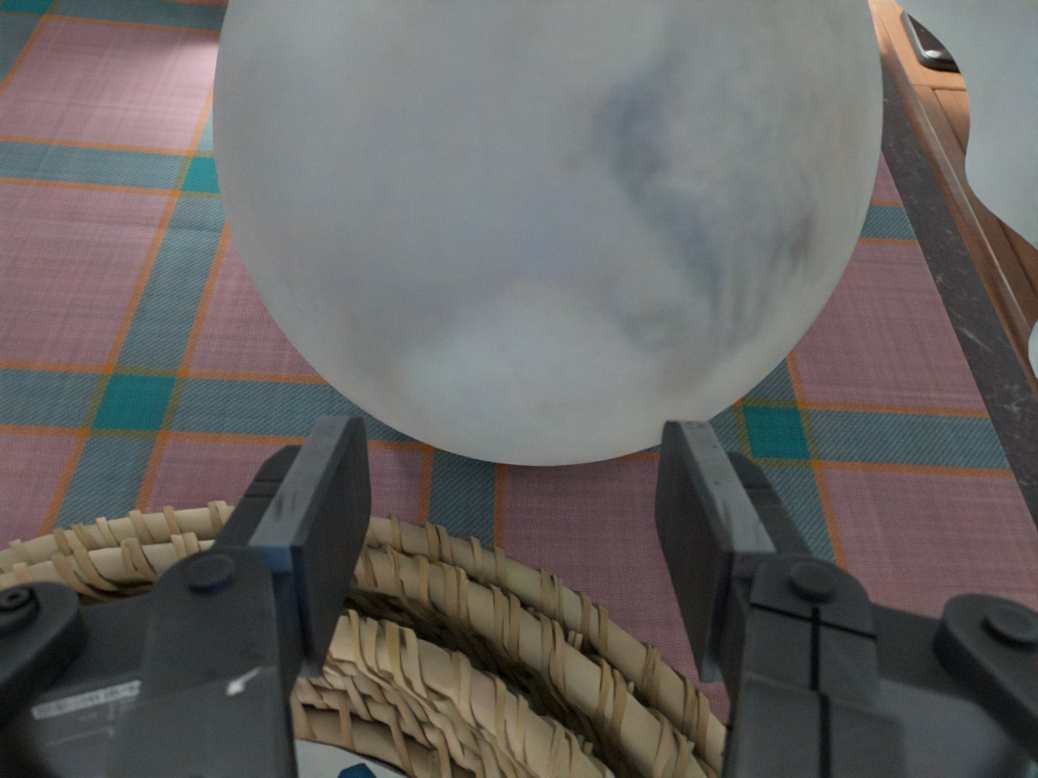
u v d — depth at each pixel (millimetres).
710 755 153
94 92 303
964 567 221
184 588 78
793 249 131
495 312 123
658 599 207
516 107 110
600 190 113
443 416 148
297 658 91
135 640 78
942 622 76
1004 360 269
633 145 112
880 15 578
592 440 152
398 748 160
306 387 235
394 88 113
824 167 128
